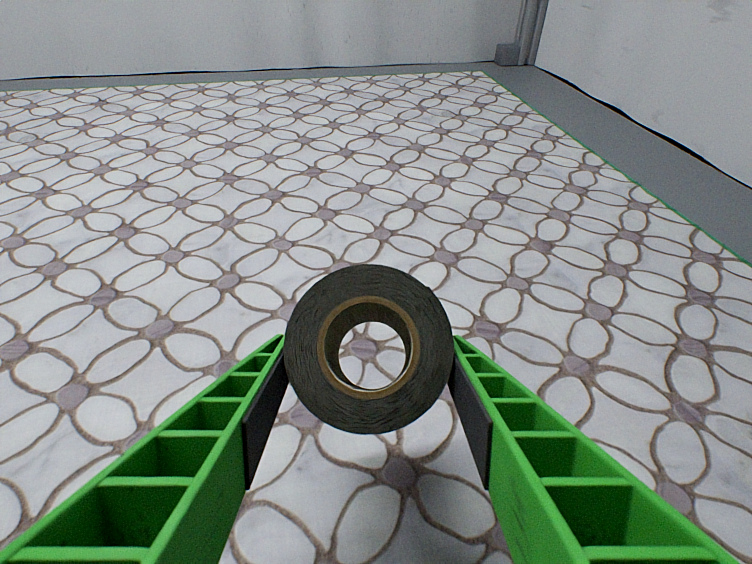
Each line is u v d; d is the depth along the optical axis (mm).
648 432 233
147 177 429
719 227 387
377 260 339
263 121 542
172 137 500
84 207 386
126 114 549
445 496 206
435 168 458
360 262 336
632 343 281
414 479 211
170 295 304
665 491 209
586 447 88
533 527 74
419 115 569
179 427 98
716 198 426
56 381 249
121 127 518
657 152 503
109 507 76
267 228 368
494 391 123
